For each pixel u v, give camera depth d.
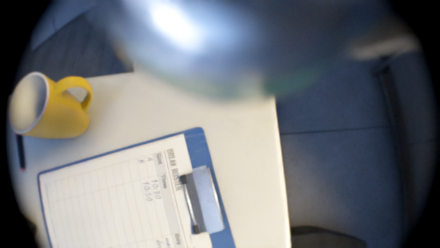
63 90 0.225
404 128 0.972
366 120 1.068
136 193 0.287
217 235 0.275
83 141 0.310
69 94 0.261
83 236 0.274
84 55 1.186
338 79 1.122
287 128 1.065
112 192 0.288
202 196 0.274
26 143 0.311
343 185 0.997
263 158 0.301
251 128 0.311
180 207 0.283
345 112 1.080
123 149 0.303
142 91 0.326
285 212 0.285
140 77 0.332
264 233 0.278
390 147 1.033
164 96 0.324
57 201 0.285
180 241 0.273
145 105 0.321
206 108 0.319
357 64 1.143
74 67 1.169
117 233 0.275
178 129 0.312
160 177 0.292
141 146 0.303
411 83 0.836
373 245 0.925
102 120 0.317
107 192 0.288
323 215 0.968
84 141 0.310
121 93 0.326
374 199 0.976
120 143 0.309
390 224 0.944
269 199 0.288
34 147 0.309
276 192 0.290
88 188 0.289
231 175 0.296
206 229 0.266
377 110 1.080
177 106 0.320
